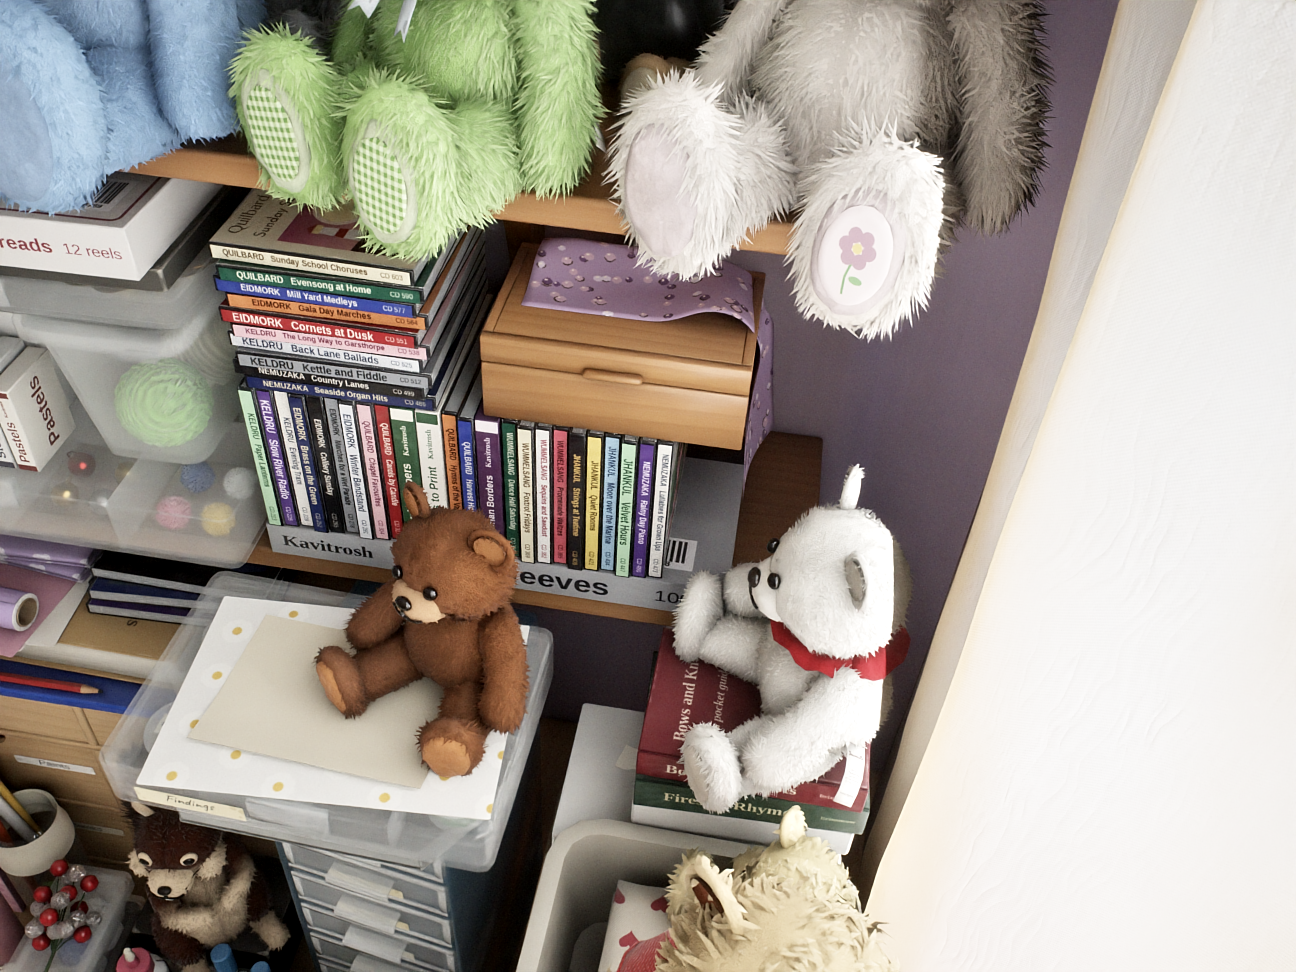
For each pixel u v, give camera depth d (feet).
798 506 2.999
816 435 3.224
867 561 2.011
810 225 1.668
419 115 1.689
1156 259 1.228
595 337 2.290
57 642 2.906
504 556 2.154
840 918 1.518
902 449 3.211
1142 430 1.303
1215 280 1.175
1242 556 1.224
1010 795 1.654
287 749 2.285
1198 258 1.184
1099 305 1.326
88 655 2.943
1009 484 2.254
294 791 2.232
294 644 2.493
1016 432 2.204
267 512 2.682
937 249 1.655
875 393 3.098
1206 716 1.308
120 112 1.924
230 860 3.109
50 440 2.632
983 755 1.720
